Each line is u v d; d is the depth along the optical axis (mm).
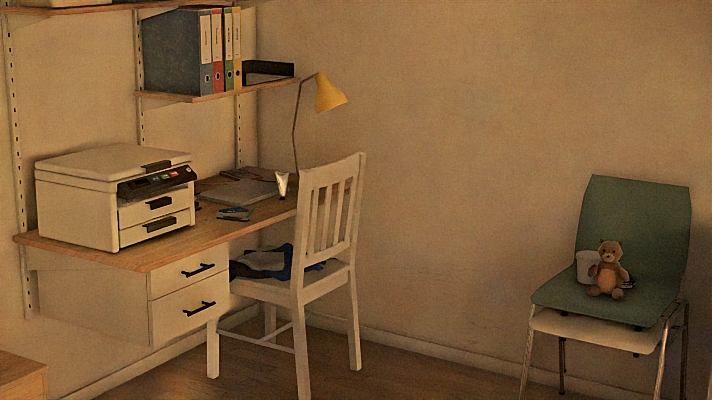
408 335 4345
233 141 4414
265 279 3865
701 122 3500
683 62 3490
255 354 4294
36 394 3056
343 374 4106
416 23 4010
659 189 3586
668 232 3571
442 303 4219
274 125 4494
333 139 4340
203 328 4417
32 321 3576
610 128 3677
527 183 3898
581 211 3731
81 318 3409
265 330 4372
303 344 3795
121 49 3762
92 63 3649
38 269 3464
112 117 3771
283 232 4594
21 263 3488
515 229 3967
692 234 3598
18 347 3538
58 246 3311
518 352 4075
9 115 3360
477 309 4135
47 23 3448
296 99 4400
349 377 4079
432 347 4277
